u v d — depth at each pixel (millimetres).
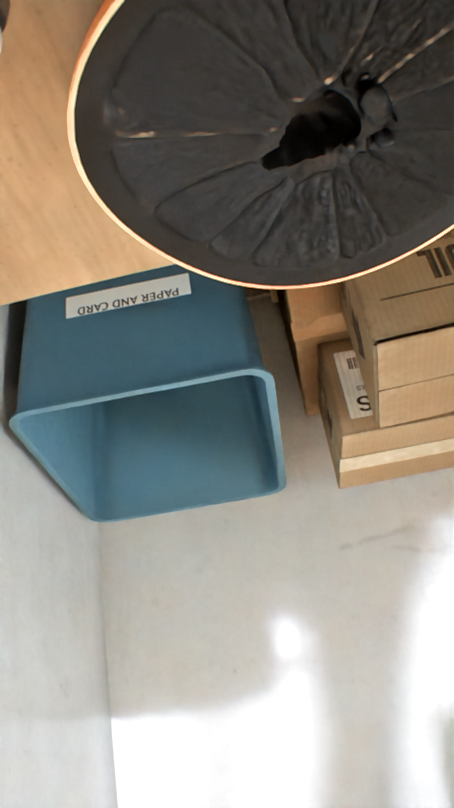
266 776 977
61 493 1085
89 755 929
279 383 1338
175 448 1234
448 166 155
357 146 148
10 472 896
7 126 185
